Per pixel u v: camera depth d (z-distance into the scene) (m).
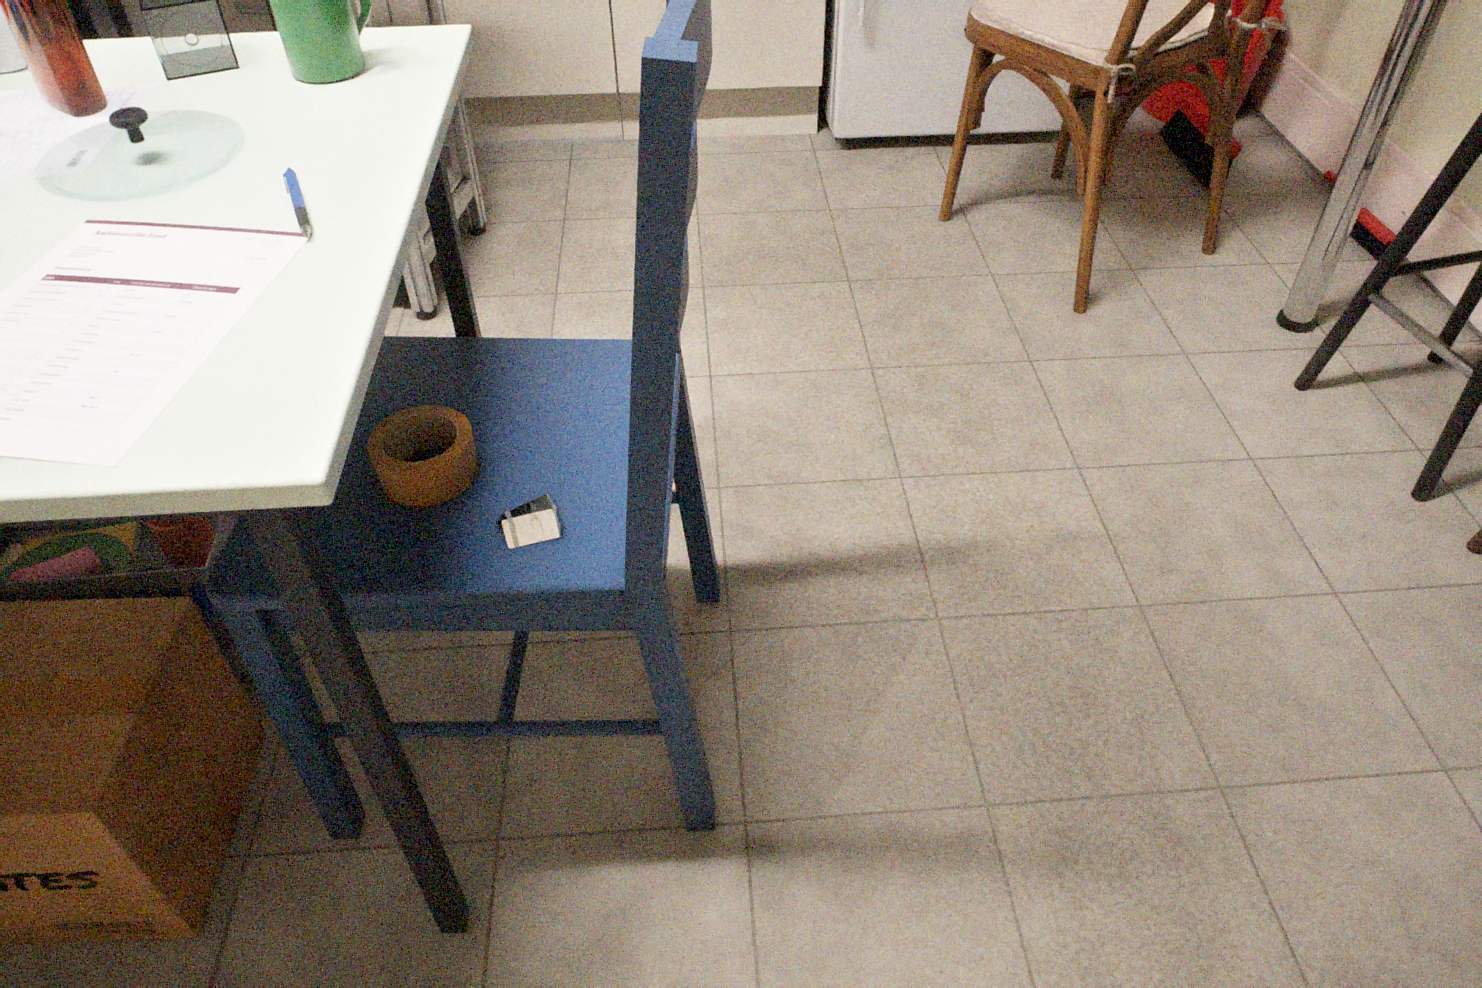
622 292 2.180
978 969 1.175
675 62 0.652
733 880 1.253
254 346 0.769
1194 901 1.231
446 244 1.358
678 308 0.776
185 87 1.113
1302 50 2.641
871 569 1.617
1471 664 1.479
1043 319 2.105
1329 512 1.704
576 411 1.178
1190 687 1.454
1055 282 2.204
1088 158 1.969
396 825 1.036
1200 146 2.522
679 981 1.167
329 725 1.167
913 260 2.268
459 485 1.073
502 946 1.196
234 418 0.708
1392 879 1.248
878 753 1.380
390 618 1.030
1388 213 2.327
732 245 2.316
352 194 0.937
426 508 1.066
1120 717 1.419
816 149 2.656
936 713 1.425
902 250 2.299
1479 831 1.292
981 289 2.185
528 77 2.502
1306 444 1.827
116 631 1.174
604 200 2.466
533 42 2.447
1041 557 1.634
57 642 1.162
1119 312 2.123
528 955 1.188
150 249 0.867
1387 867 1.259
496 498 1.077
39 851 1.054
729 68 2.524
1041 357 2.012
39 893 1.114
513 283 2.207
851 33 2.429
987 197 2.473
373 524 1.050
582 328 2.086
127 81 1.127
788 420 1.877
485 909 1.227
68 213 0.916
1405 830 1.294
